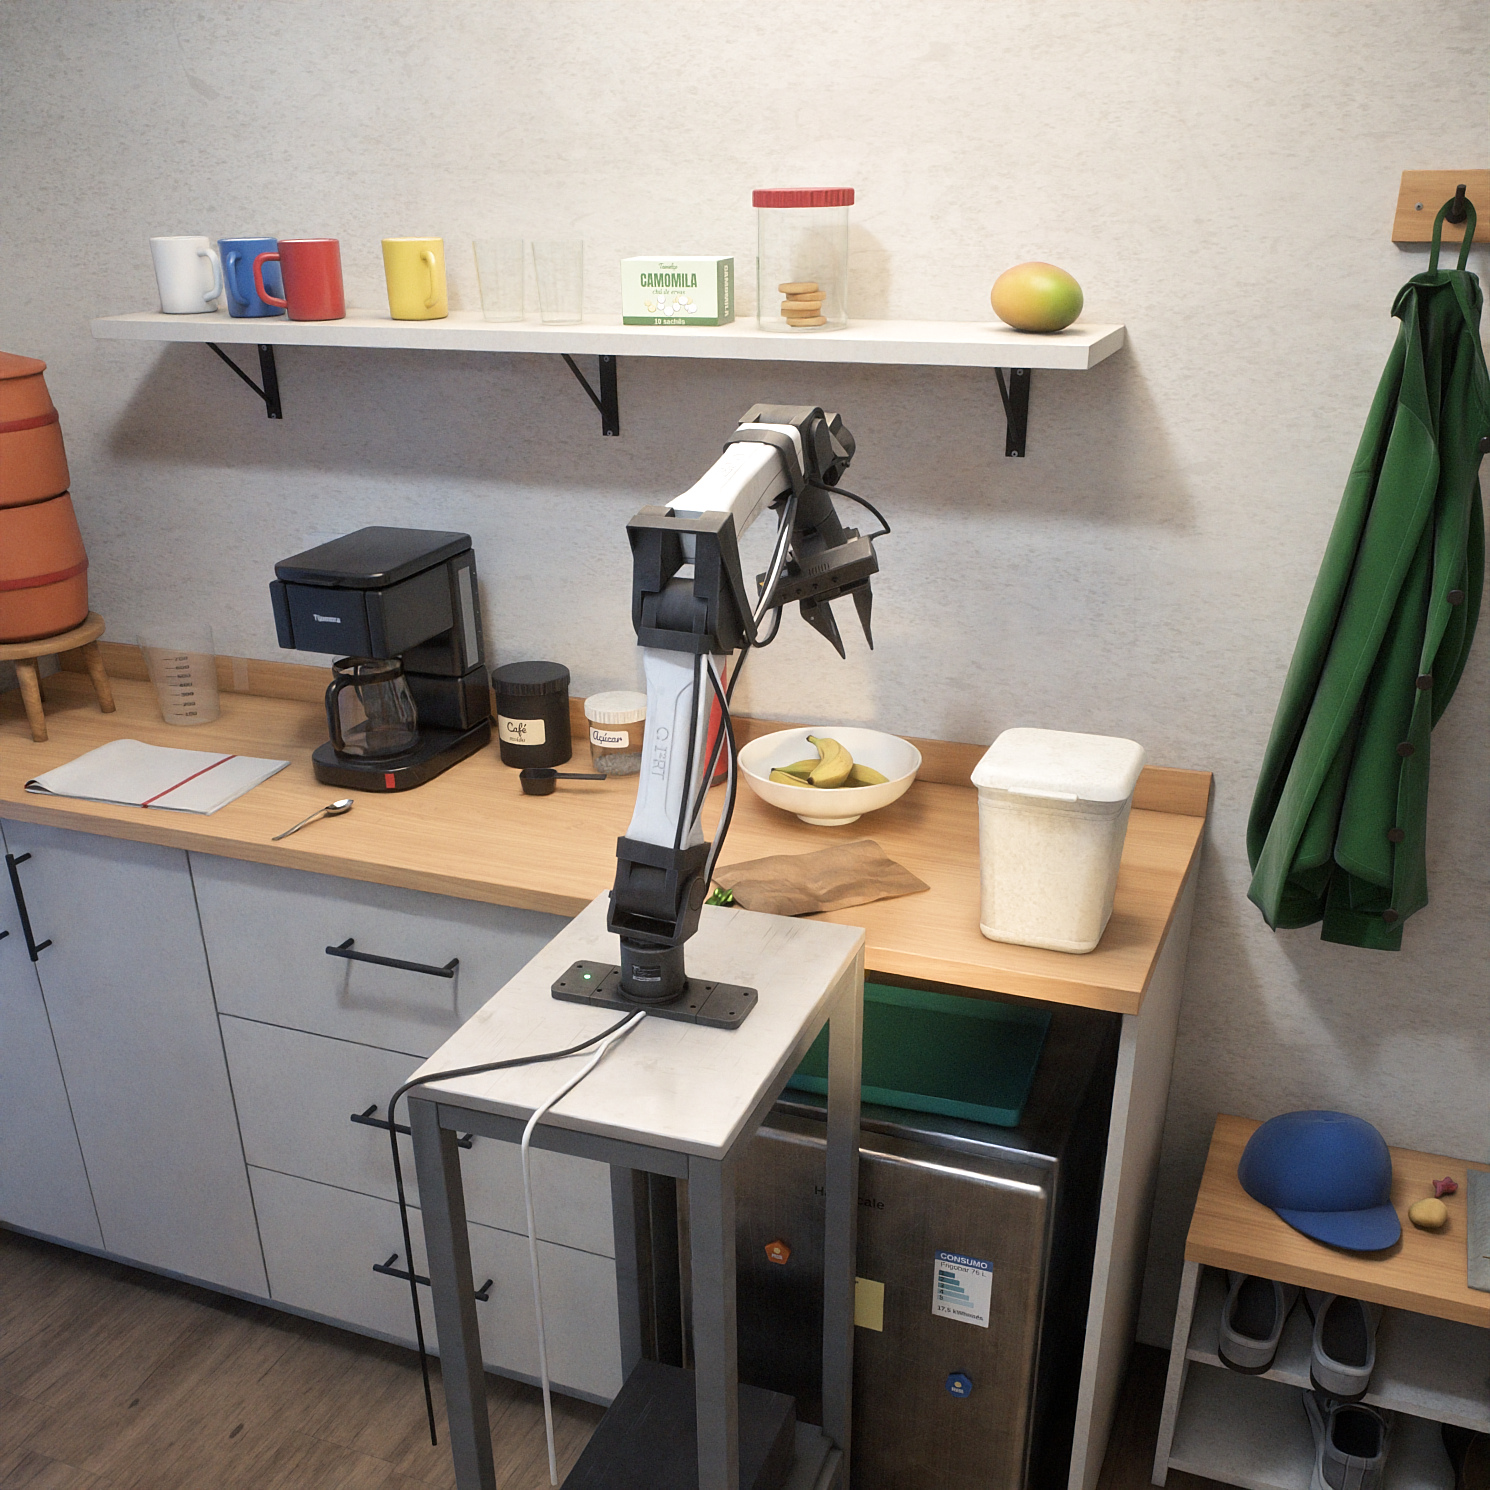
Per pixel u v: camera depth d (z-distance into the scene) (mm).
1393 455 1668
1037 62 1761
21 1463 2282
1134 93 1737
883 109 1844
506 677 2213
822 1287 1975
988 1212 1825
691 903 1498
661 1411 1907
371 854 1990
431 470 2288
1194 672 1985
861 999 1720
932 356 1730
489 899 1921
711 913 1728
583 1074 1424
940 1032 2091
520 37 1971
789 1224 1952
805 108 1877
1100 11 1716
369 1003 2106
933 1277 1899
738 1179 1953
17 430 2218
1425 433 1646
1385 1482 2127
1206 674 1980
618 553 2228
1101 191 1792
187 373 2380
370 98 2082
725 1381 1448
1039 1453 2147
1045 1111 1923
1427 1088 2102
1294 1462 2162
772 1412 1902
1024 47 1760
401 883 1965
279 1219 2377
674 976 1522
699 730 1432
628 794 2158
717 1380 1450
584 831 2044
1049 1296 1960
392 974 2066
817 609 1681
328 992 2127
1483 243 1672
